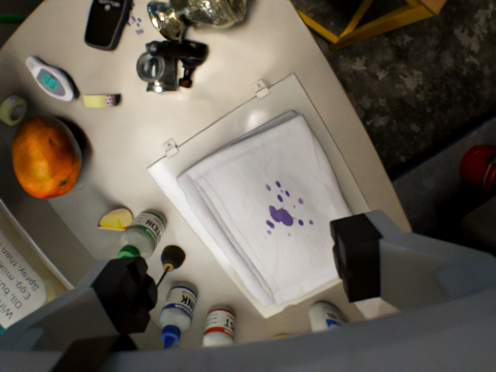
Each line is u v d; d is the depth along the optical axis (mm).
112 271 79
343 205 489
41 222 518
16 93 486
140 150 519
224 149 466
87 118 501
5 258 433
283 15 437
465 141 1149
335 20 1194
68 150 448
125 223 543
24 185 428
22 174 416
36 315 62
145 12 439
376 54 1235
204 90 482
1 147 504
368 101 1310
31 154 409
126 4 417
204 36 452
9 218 464
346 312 630
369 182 526
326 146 495
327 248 525
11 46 455
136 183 540
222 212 502
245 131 491
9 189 482
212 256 587
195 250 584
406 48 1217
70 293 71
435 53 1214
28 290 443
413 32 1189
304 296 600
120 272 78
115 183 542
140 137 511
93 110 496
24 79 477
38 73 442
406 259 59
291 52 457
